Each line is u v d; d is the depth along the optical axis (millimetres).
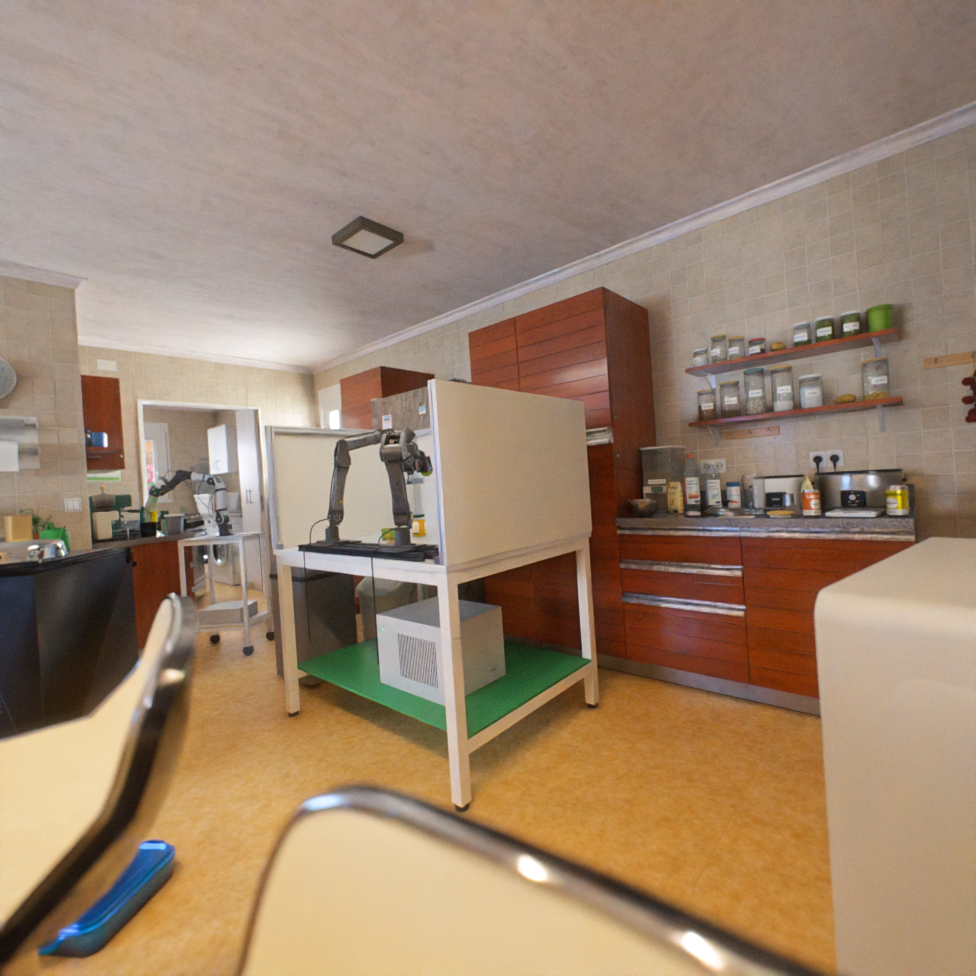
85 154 2013
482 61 1692
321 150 2081
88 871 442
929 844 711
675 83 1844
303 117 1892
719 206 2714
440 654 1909
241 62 1635
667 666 2466
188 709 587
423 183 2355
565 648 2939
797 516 2115
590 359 2675
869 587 833
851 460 2421
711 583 2309
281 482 2490
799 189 2506
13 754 752
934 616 706
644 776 1765
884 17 1624
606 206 2664
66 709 1747
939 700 694
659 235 2973
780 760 1807
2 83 1655
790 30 1650
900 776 734
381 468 2955
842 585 857
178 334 4260
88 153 2009
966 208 2117
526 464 1961
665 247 2977
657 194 2580
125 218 2482
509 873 263
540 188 2458
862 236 2354
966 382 2091
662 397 3030
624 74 1787
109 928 1234
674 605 2409
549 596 2926
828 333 2334
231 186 2282
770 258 2612
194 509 7534
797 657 2088
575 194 2531
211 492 7368
